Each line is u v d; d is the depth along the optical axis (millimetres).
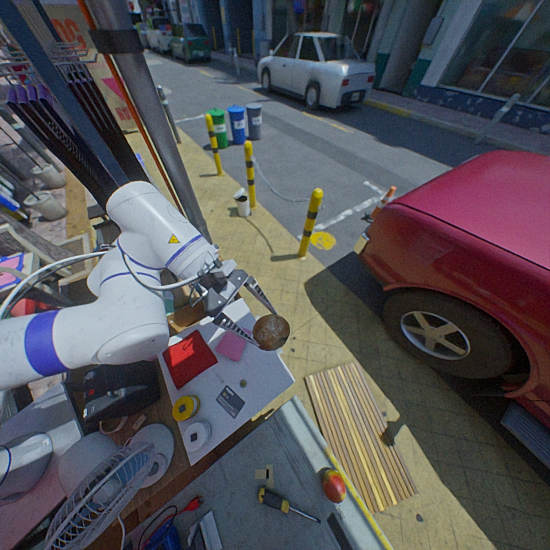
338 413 1269
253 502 558
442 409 1307
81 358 245
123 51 231
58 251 1938
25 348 214
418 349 1401
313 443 639
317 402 1303
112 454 427
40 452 606
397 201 1124
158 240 305
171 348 618
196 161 3461
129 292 291
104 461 409
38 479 591
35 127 338
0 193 1956
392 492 1048
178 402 500
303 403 1323
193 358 613
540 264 713
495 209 928
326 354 1517
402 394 1359
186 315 956
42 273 1872
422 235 988
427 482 1095
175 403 499
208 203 2698
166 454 575
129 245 310
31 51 251
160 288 313
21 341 214
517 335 824
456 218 914
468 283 902
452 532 982
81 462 394
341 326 1655
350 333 1620
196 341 646
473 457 1159
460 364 1164
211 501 558
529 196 980
